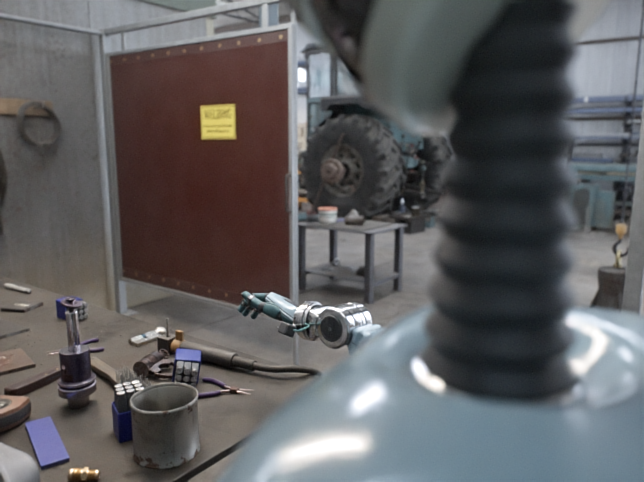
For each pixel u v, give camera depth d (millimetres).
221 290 3547
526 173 217
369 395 211
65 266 3990
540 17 213
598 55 11837
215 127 3373
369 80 225
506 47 213
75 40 3871
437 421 188
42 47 3693
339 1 217
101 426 912
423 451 174
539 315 223
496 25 218
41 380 1053
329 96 8979
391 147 8581
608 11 11617
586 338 278
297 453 187
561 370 237
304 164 9394
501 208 222
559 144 219
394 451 176
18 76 3590
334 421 198
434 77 225
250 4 3063
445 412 192
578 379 245
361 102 8566
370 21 205
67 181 3934
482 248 228
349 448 181
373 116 9248
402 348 287
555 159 223
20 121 3549
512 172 218
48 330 1374
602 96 11425
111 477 773
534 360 226
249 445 212
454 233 237
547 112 218
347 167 9055
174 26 4528
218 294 3570
